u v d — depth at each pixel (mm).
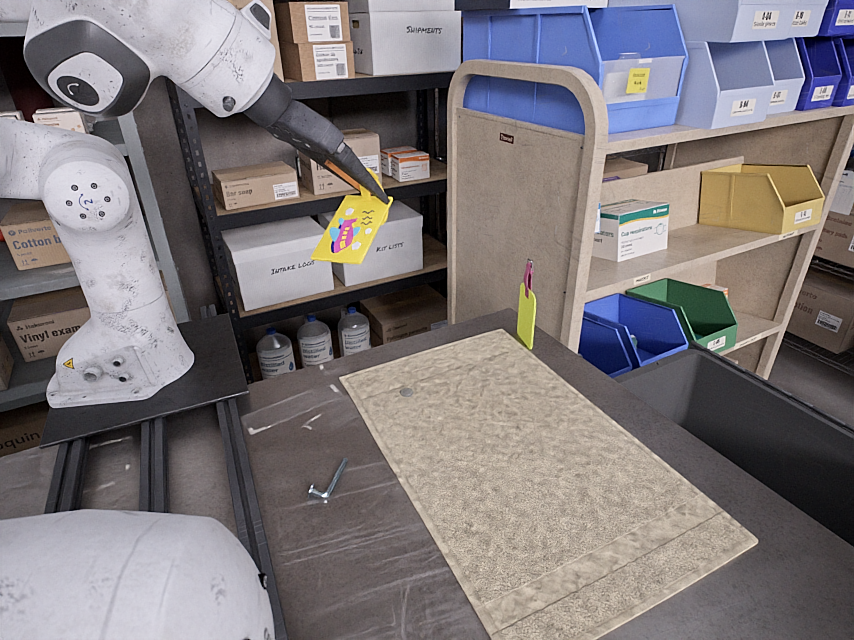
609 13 1347
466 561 615
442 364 969
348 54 1868
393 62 1997
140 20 414
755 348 1975
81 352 821
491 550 627
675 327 1626
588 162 1116
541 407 856
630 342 1533
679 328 1614
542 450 771
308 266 2174
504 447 778
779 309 1850
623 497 693
